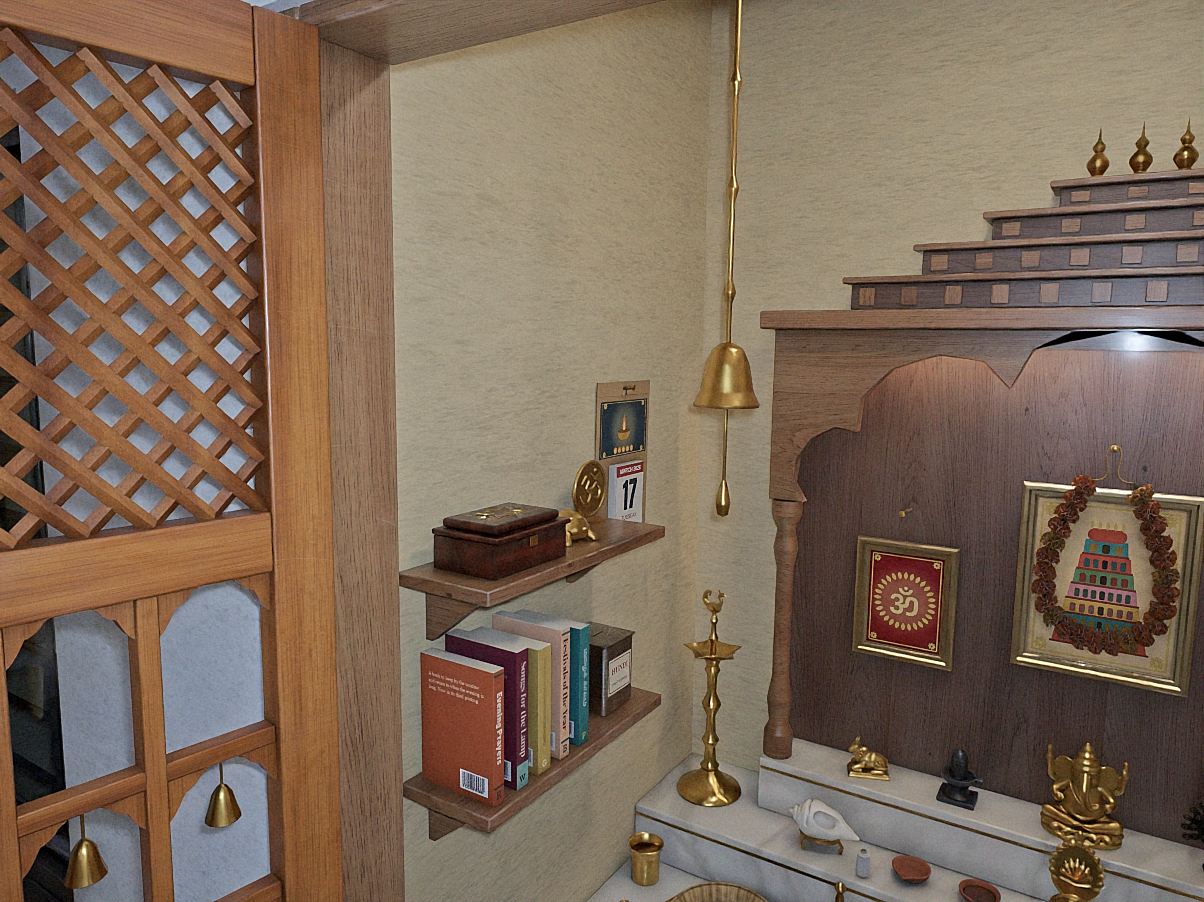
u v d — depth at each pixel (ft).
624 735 5.460
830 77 5.334
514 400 4.205
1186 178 4.168
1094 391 4.671
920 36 5.024
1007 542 4.990
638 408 5.238
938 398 5.123
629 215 5.010
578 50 4.439
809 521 5.647
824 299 5.494
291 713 2.267
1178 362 4.448
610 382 4.929
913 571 5.262
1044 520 4.831
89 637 3.091
